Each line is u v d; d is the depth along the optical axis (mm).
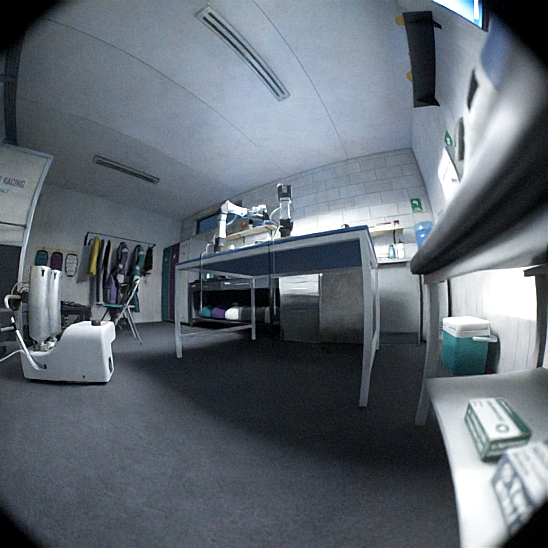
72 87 733
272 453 507
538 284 292
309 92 1454
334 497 297
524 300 445
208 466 426
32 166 778
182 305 3752
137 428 547
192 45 825
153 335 2512
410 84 1048
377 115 1618
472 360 741
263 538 190
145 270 3771
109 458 343
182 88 1294
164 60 908
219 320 3179
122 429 512
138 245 3521
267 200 3373
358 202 2495
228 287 2976
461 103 527
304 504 287
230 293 3707
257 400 906
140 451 426
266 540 184
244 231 3324
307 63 1093
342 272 2017
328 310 2075
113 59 686
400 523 159
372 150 2281
